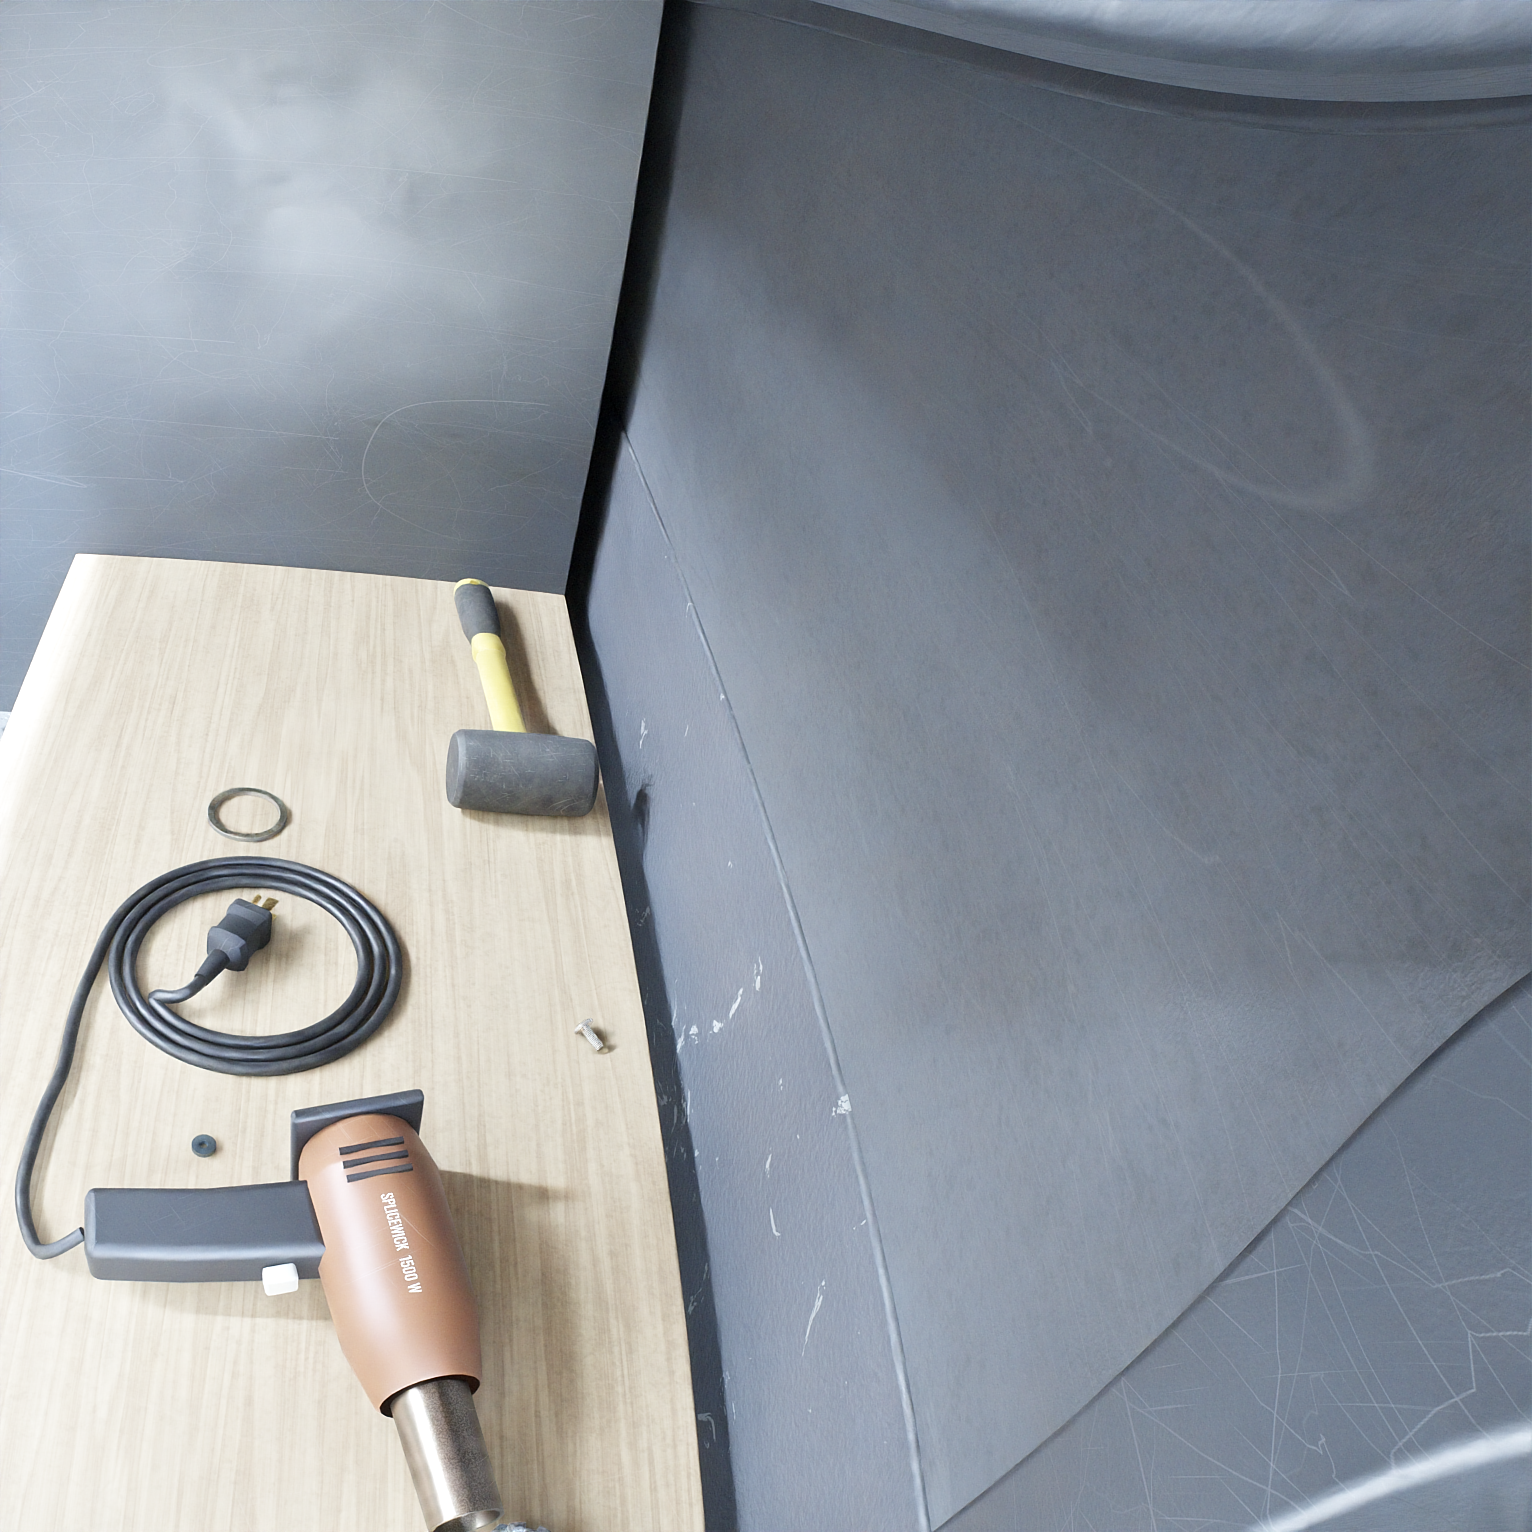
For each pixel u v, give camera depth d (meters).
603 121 0.835
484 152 0.866
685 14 0.796
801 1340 0.551
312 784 0.932
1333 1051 0.232
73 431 1.064
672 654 0.880
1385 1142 0.144
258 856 0.862
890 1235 0.484
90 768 0.928
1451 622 0.201
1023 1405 0.357
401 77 0.822
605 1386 0.617
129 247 0.939
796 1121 0.595
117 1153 0.698
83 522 1.130
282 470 1.087
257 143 0.870
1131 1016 0.330
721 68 0.721
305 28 0.793
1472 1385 0.127
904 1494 0.420
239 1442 0.585
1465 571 0.198
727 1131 0.694
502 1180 0.704
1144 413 0.310
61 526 1.133
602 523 1.129
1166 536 0.307
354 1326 0.580
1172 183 0.282
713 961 0.749
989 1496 0.248
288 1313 0.637
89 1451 0.574
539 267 0.937
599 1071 0.763
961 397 0.441
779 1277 0.590
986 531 0.430
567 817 0.928
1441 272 0.207
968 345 0.429
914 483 0.495
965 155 0.403
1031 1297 0.367
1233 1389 0.170
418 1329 0.566
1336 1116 0.229
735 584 0.753
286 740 0.967
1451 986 0.198
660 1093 0.835
